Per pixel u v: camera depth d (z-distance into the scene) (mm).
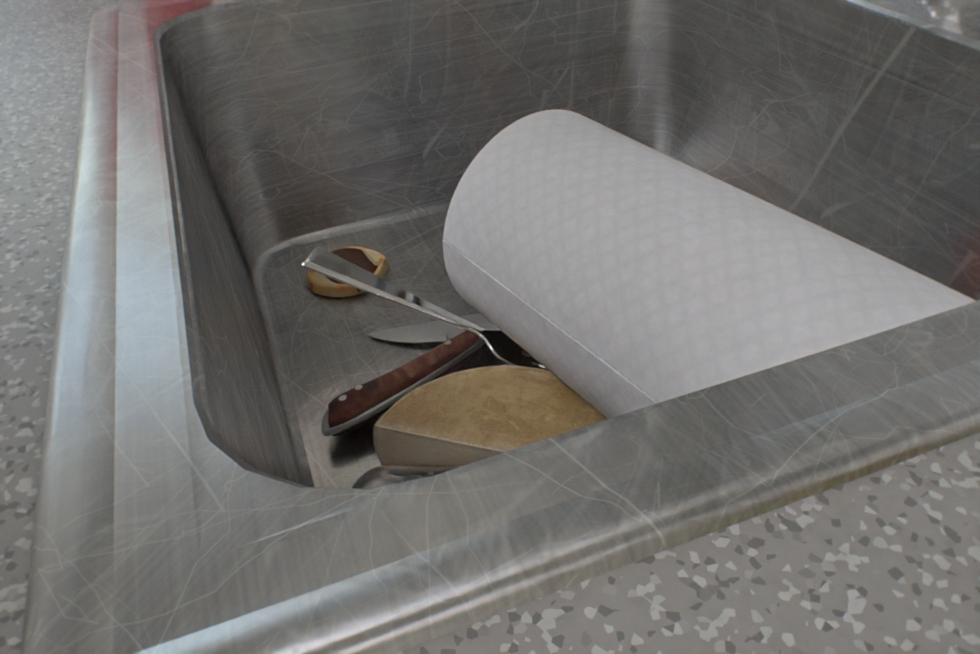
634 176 362
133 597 162
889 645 146
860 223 480
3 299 258
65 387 214
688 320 309
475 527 170
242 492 183
